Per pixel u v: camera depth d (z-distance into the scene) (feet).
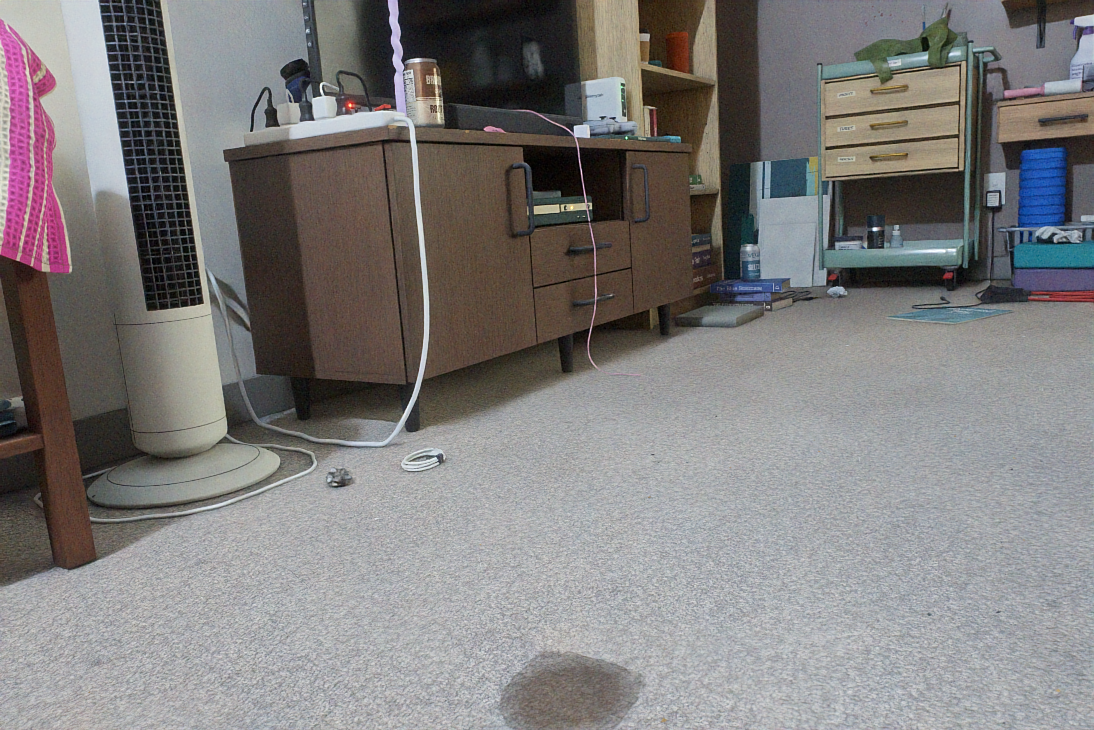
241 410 5.484
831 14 10.768
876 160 9.549
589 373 6.328
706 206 9.761
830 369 5.879
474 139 4.980
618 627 2.513
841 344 6.784
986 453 3.860
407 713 2.152
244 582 3.020
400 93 5.062
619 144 6.495
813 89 11.058
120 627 2.738
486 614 2.652
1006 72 9.886
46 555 3.414
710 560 2.931
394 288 4.596
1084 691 2.047
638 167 6.713
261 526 3.574
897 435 4.231
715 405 5.095
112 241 3.924
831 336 7.181
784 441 4.264
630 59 7.850
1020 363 5.651
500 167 5.243
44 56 4.407
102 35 3.741
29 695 2.364
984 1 9.867
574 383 6.010
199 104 5.179
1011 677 2.125
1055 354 5.854
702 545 3.062
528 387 5.983
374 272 4.651
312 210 4.813
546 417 5.091
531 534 3.278
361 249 4.670
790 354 6.518
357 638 2.557
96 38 3.742
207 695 2.301
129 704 2.283
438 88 4.855
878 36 10.530
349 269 4.748
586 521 3.373
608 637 2.459
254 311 5.250
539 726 2.051
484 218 5.127
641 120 7.919
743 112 11.598
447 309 4.868
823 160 9.885
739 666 2.260
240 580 3.039
